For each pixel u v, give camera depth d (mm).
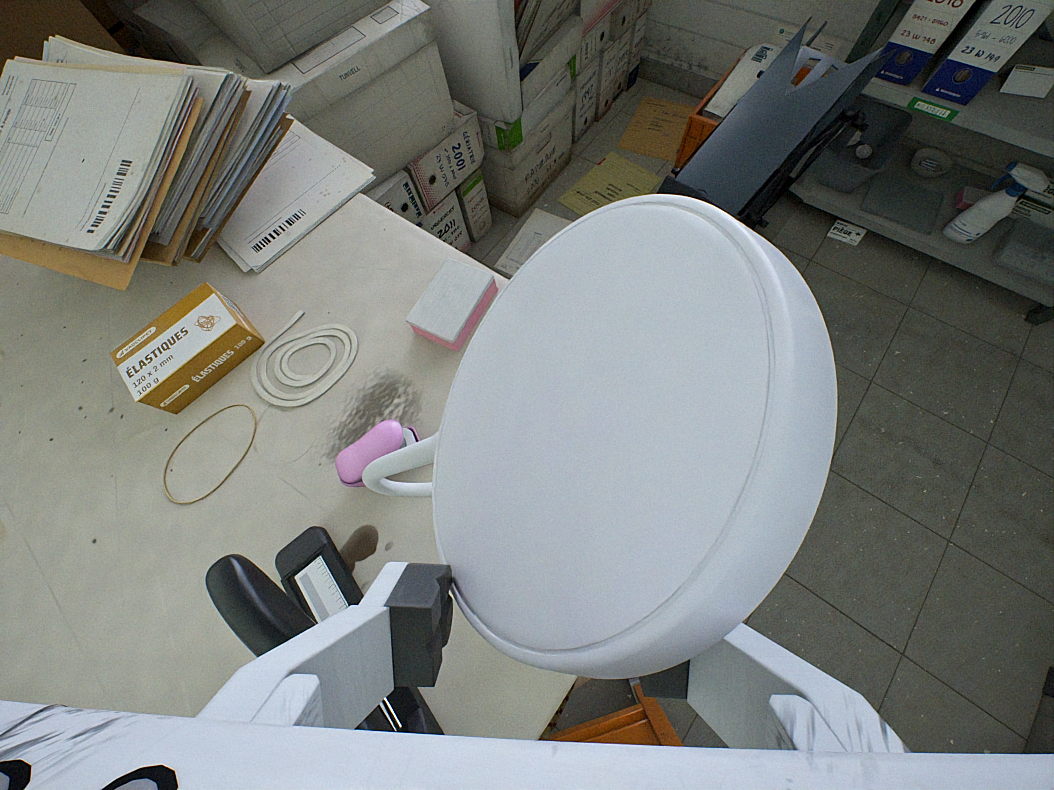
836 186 1210
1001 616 873
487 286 439
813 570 945
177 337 433
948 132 1197
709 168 779
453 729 318
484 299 445
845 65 754
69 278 552
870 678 858
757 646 64
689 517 53
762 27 1284
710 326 60
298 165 581
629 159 1489
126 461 436
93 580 391
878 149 1253
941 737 808
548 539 72
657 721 657
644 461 61
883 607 903
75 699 353
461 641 341
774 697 54
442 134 1012
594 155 1514
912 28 836
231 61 789
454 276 445
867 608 906
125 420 456
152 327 441
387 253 508
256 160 505
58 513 422
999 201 992
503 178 1299
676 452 58
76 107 441
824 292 1210
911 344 1123
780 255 63
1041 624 859
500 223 1436
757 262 58
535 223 1418
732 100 1218
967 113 871
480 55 975
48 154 437
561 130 1343
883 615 897
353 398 437
